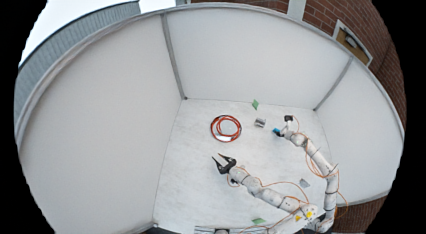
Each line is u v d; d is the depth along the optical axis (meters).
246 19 0.534
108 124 0.323
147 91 0.588
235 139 0.913
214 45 0.727
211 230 0.473
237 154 0.849
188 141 0.931
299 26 0.457
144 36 0.450
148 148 0.621
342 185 0.381
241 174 0.527
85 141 0.207
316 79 0.755
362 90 0.324
